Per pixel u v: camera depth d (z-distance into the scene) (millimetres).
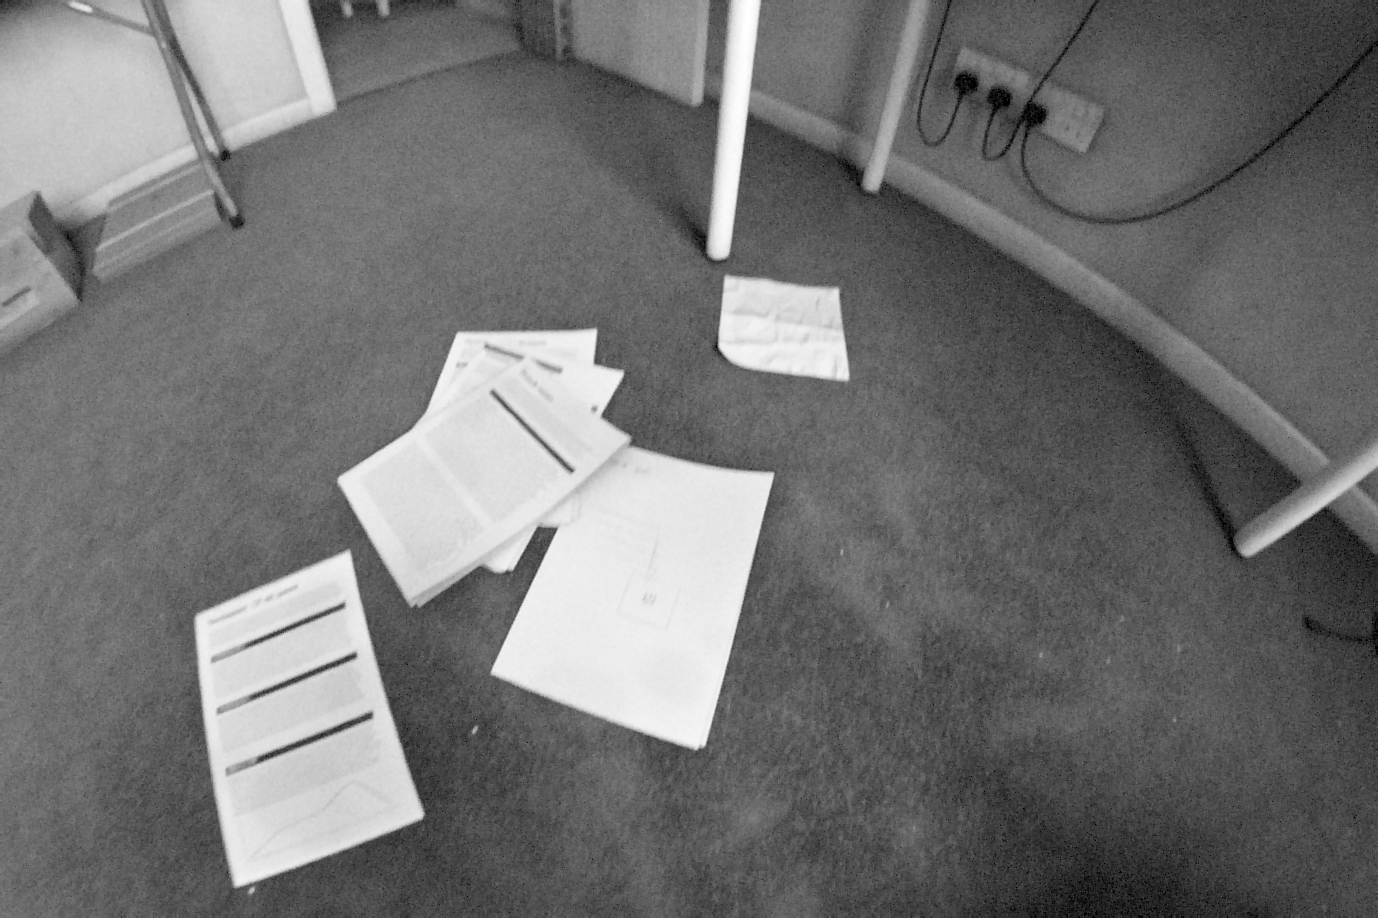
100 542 518
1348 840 310
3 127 763
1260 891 307
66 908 263
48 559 490
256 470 608
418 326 781
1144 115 664
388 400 689
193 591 499
